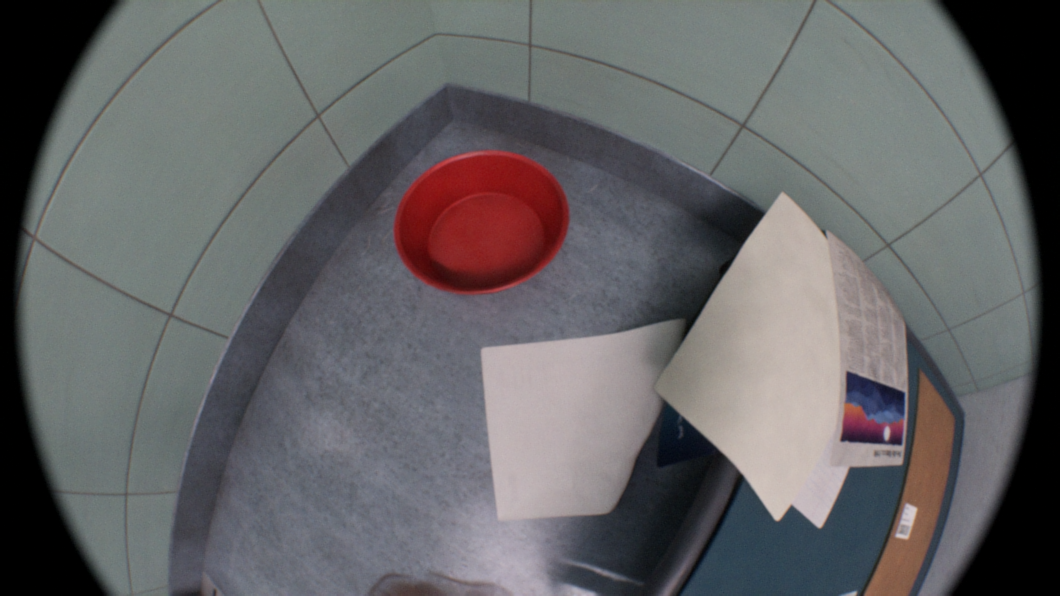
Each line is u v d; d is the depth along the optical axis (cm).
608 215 43.4
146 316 14.8
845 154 20.0
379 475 31.3
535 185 39.9
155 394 16.8
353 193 39.5
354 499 30.0
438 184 39.7
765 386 19.6
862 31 7.9
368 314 38.2
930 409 16.6
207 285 22.5
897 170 15.3
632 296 39.2
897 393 18.4
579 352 36.7
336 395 34.5
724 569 14.9
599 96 35.0
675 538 17.4
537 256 40.7
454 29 32.6
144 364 15.1
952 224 11.2
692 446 20.9
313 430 32.7
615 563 27.8
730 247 42.1
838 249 24.4
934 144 8.7
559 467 32.1
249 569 23.0
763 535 15.6
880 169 17.3
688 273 40.4
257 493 28.5
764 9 13.7
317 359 36.0
